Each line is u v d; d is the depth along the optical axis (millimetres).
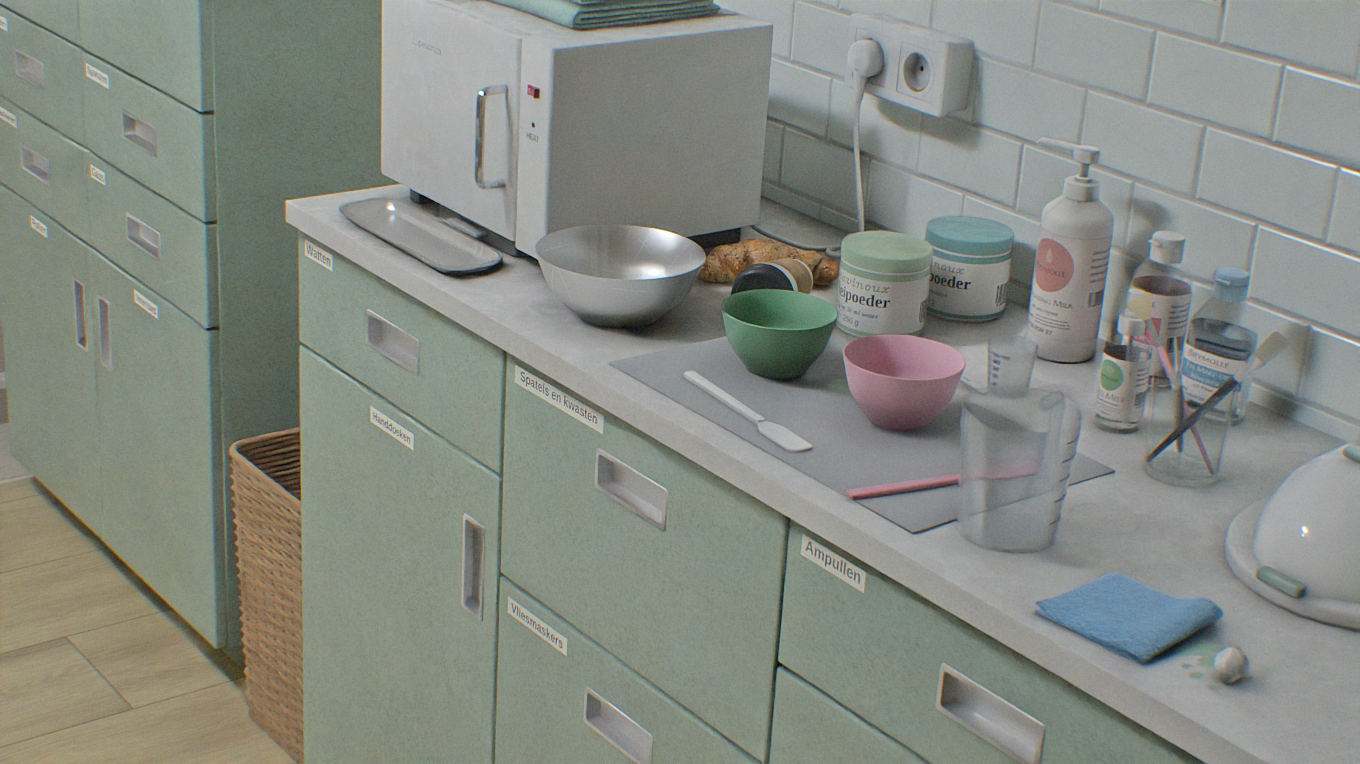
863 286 2057
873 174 2350
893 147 2316
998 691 1598
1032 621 1546
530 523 2109
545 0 2180
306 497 2517
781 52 2438
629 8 2189
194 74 2717
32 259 3331
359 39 2827
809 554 1753
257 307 2869
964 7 2190
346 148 2871
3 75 3283
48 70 3126
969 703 1651
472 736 2291
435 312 2184
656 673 1974
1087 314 2031
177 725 2979
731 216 2294
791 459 1790
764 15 2450
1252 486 1799
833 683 1760
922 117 2270
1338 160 1857
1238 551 1641
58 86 3105
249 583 2899
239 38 2719
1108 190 2078
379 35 2844
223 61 2716
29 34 3161
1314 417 1929
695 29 2193
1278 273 1932
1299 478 1639
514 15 2204
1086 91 2077
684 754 1961
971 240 2109
